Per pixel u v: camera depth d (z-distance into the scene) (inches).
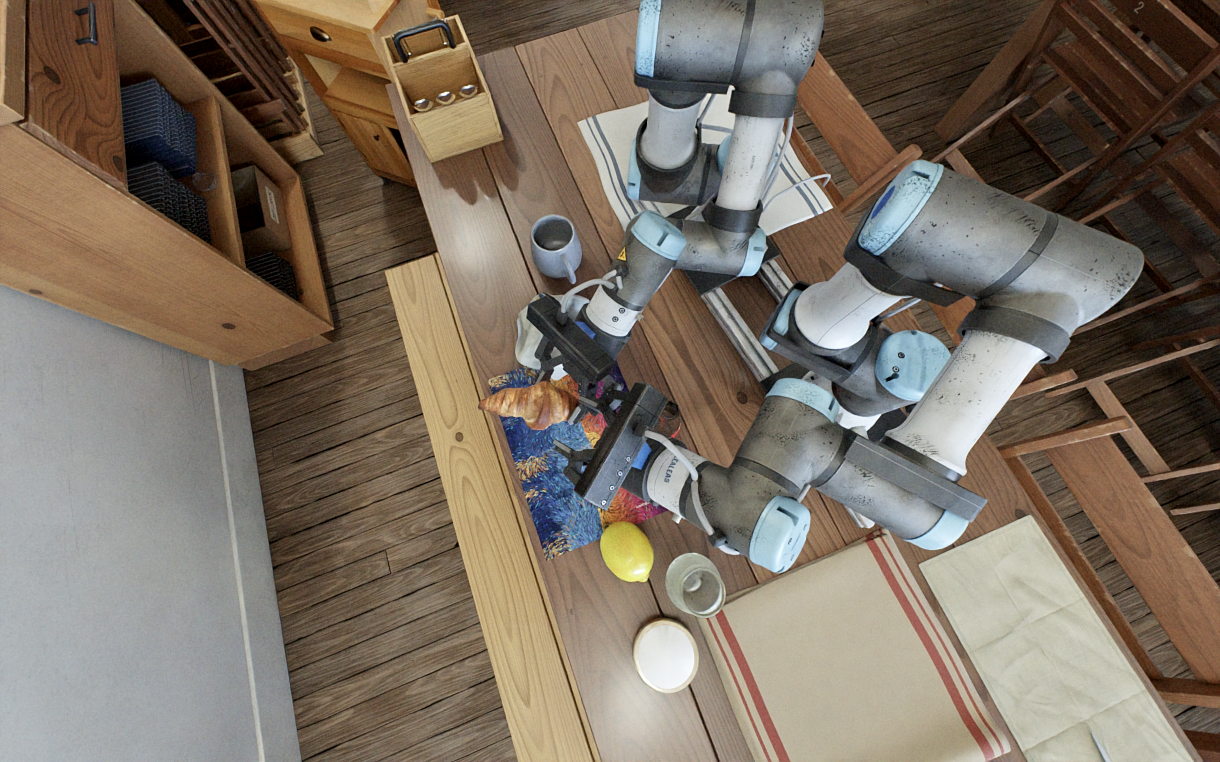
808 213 33.75
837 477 13.95
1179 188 48.23
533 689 35.42
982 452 28.23
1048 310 12.17
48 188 32.36
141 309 45.64
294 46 49.87
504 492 40.02
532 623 36.82
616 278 18.67
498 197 34.86
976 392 13.03
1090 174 56.98
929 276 13.85
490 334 31.40
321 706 50.64
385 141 60.41
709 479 14.89
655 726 24.27
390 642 52.42
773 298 31.75
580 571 26.67
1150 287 63.82
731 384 29.93
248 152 62.26
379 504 57.16
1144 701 24.07
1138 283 64.05
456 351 44.18
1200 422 57.98
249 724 45.42
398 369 62.61
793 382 14.87
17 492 34.35
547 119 37.16
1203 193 47.96
